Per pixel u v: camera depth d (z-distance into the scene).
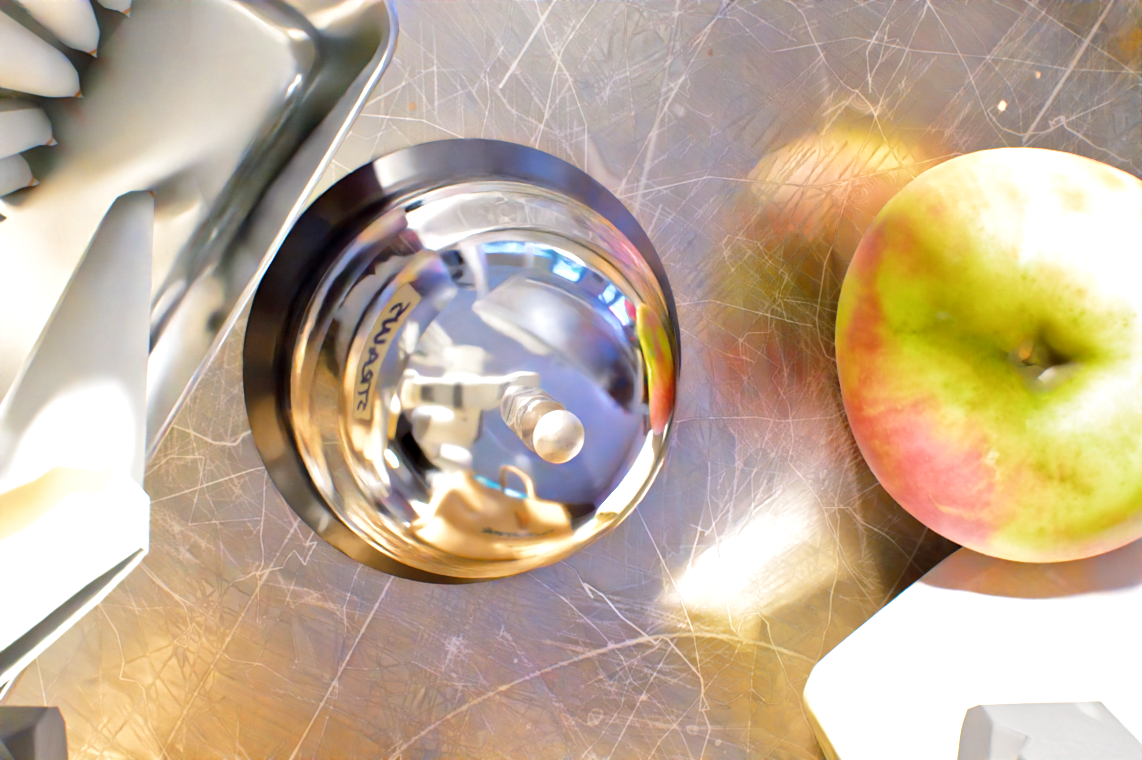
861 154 0.275
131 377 0.069
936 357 0.231
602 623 0.276
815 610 0.290
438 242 0.219
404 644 0.264
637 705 0.281
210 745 0.256
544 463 0.218
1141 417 0.226
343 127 0.168
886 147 0.276
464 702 0.270
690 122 0.263
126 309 0.088
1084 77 0.287
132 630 0.248
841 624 0.292
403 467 0.215
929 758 0.240
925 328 0.232
